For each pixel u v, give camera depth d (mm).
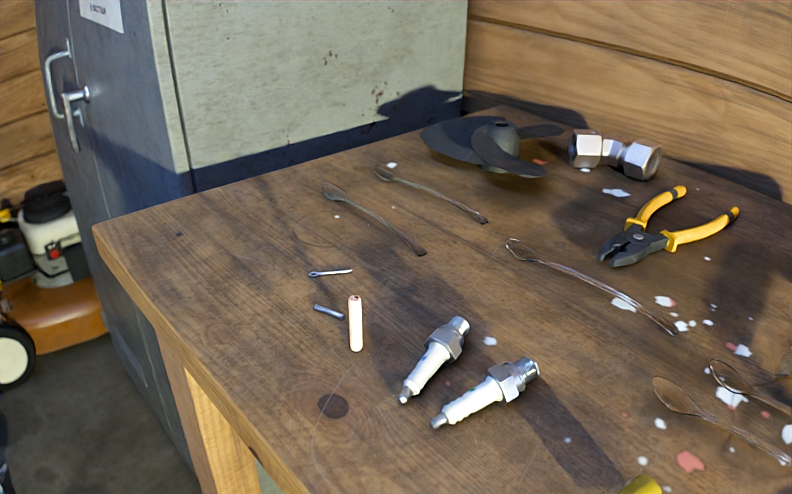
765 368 365
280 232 503
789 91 541
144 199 771
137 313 1096
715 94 607
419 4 752
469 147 625
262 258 467
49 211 1575
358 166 626
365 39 719
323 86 706
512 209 547
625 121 700
